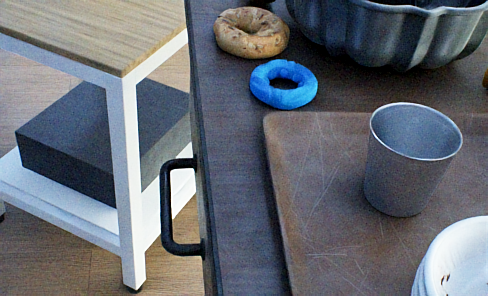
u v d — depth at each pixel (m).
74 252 1.355
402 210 0.493
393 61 0.645
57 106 1.343
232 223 0.487
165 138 1.310
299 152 0.555
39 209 1.264
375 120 0.493
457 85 0.670
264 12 0.702
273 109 0.608
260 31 0.676
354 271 0.456
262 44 0.660
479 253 0.411
